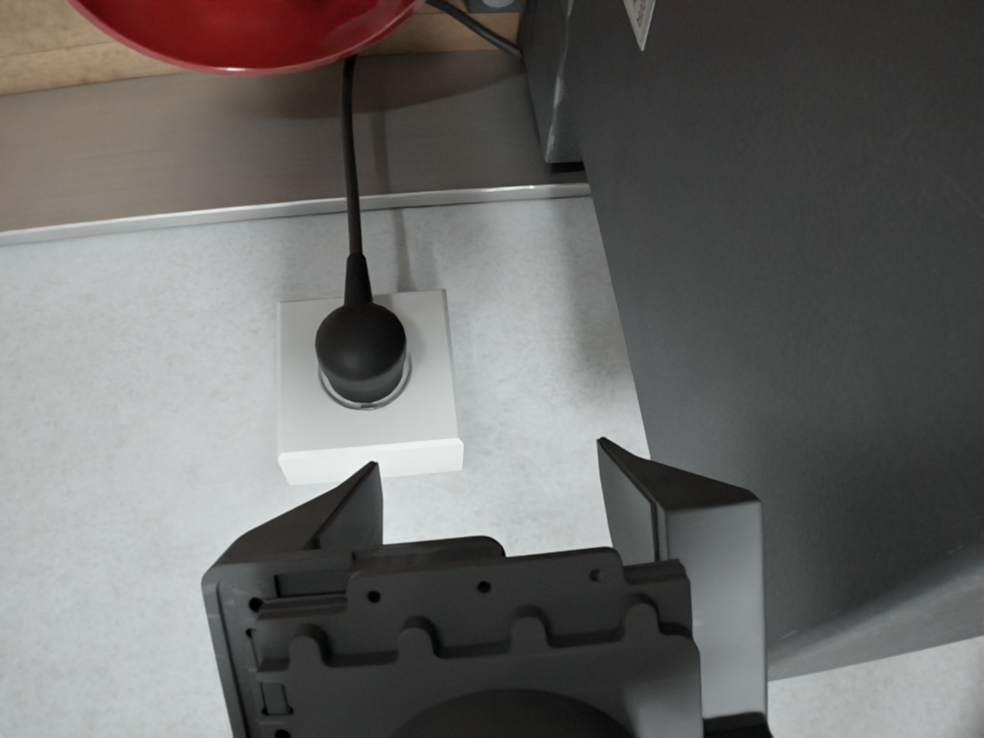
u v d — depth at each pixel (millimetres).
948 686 374
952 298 126
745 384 216
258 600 168
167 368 433
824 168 163
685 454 270
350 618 151
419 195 479
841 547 169
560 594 150
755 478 214
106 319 445
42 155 480
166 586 380
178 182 474
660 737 148
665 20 248
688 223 248
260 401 427
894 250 141
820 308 172
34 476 400
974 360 121
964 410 125
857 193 152
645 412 313
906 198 136
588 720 141
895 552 148
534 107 488
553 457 422
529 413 433
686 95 238
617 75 307
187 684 359
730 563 168
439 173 486
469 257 476
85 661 360
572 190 491
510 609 151
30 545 383
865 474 158
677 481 188
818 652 199
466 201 489
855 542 163
